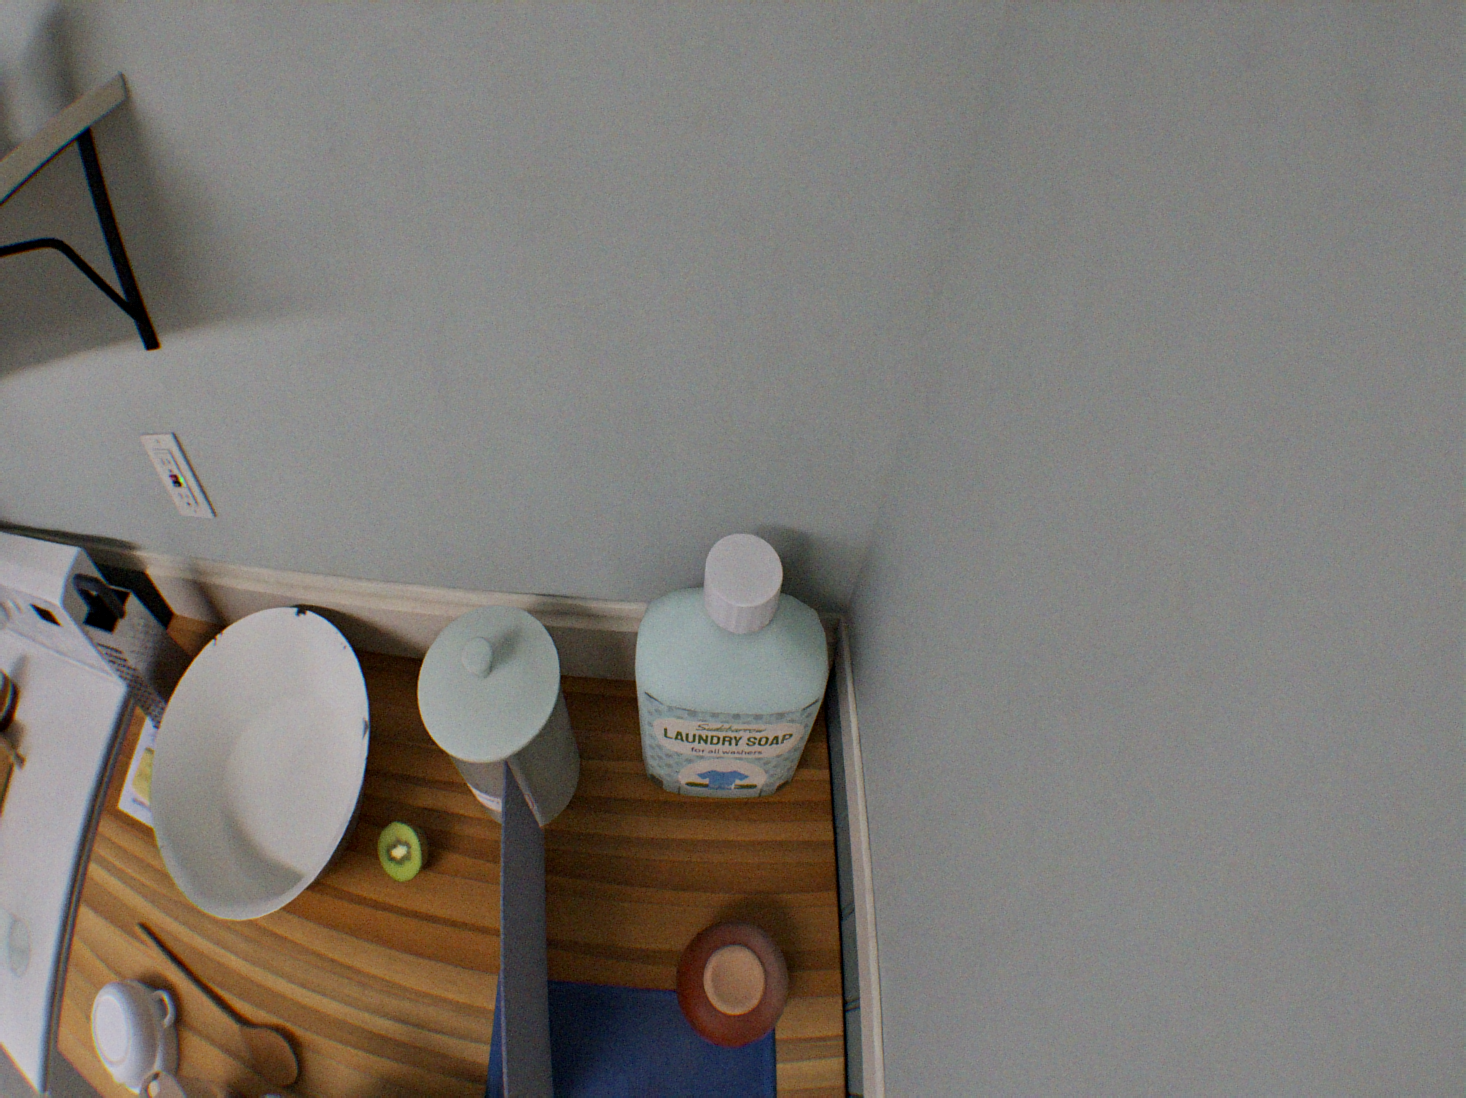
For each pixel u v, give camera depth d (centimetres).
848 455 48.2
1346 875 7.2
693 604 47.0
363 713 52.1
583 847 56.3
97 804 47.2
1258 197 11.1
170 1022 34.2
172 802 44.0
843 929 52.7
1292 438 10.8
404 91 29.0
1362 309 7.7
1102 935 17.2
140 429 45.3
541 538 55.5
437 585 60.9
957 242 35.0
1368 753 7.3
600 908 52.8
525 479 50.6
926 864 35.6
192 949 41.2
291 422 45.9
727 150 32.6
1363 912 6.2
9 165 13.9
